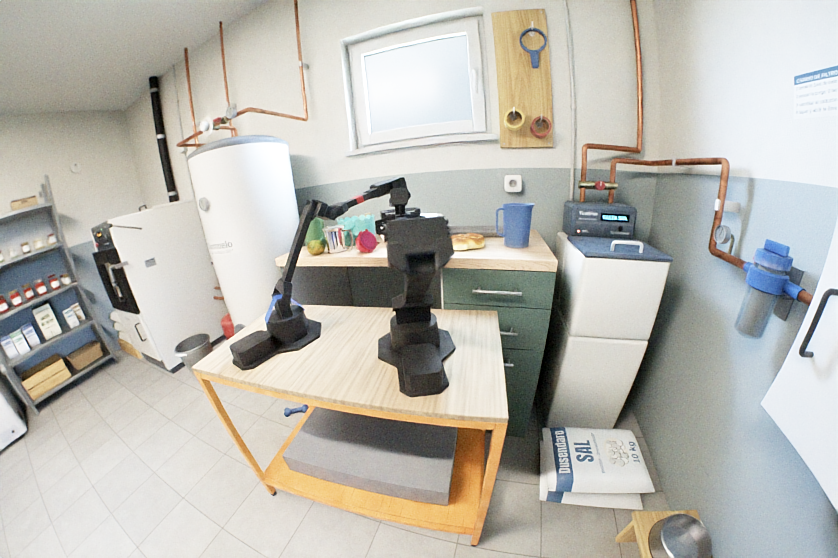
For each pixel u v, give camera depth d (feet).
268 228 4.317
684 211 2.752
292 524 2.876
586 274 2.838
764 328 1.361
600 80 3.103
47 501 2.286
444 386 1.876
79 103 4.663
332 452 3.103
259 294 4.556
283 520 2.919
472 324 2.697
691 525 1.590
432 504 2.692
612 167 3.307
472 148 4.229
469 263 3.080
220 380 2.242
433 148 4.430
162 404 4.951
